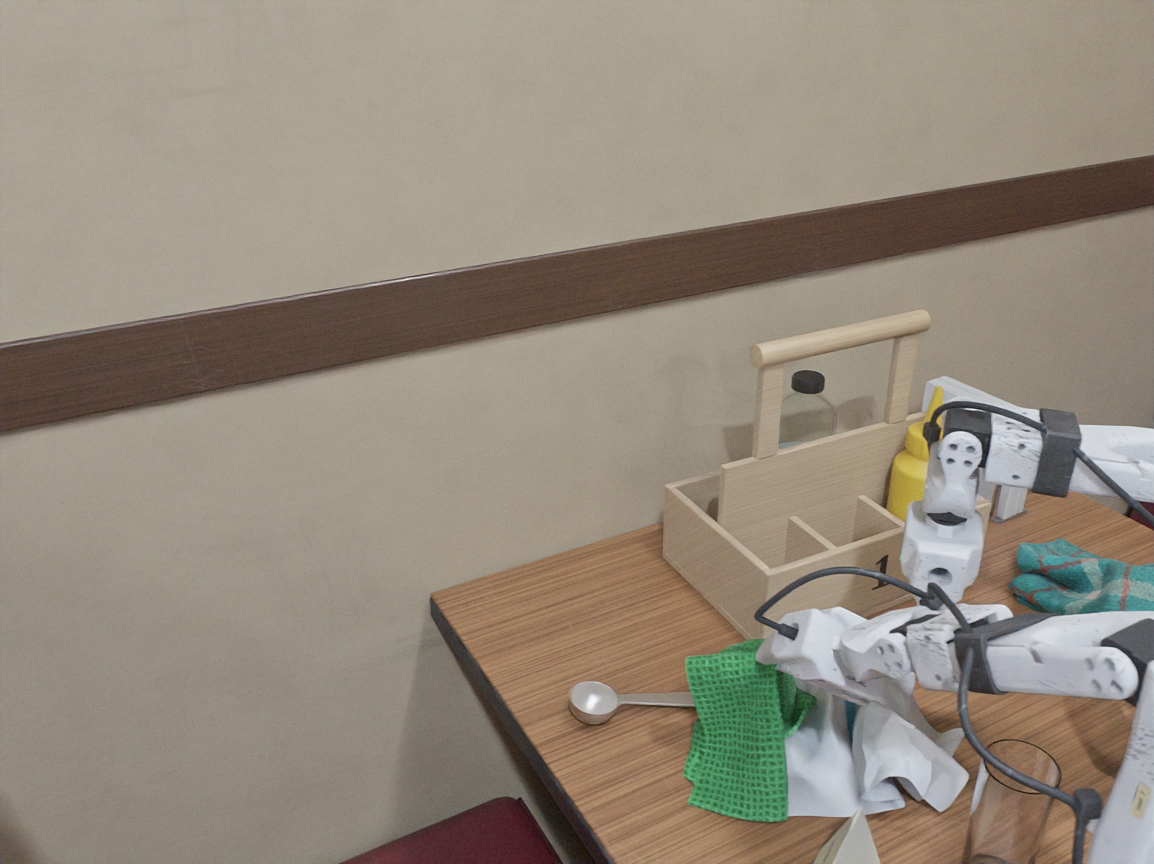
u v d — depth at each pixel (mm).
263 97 712
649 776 749
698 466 1069
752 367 1049
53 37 637
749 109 918
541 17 787
